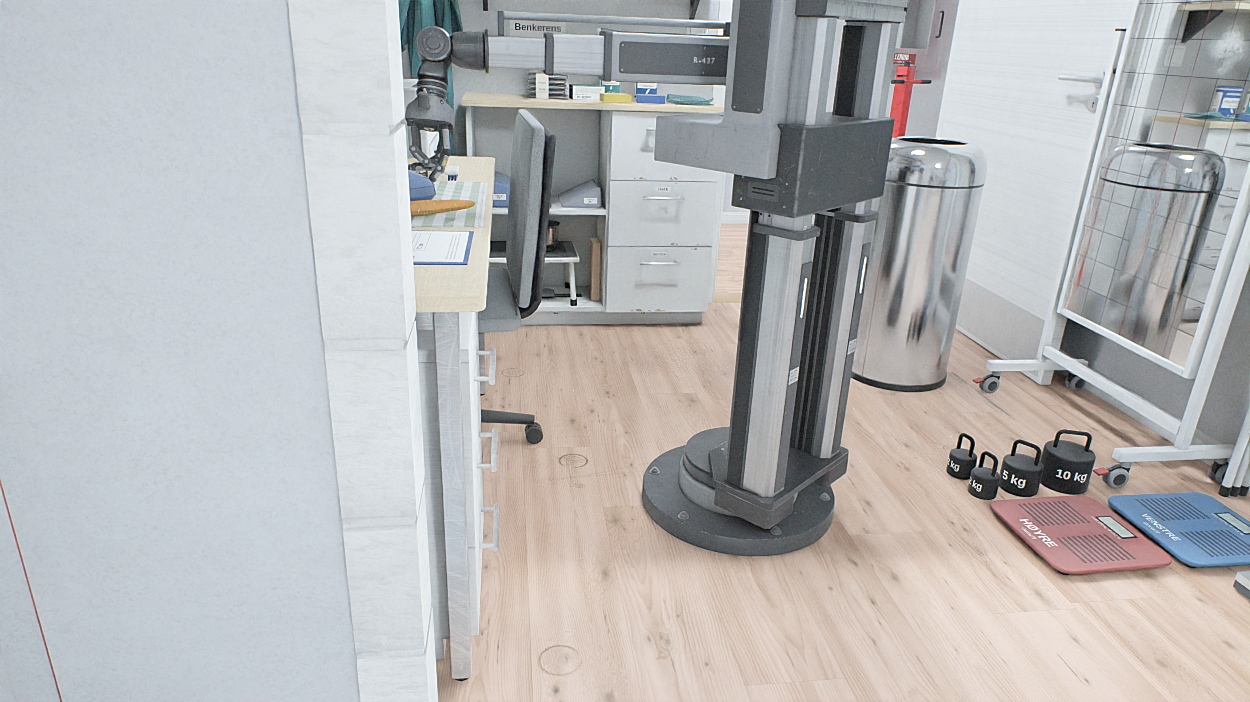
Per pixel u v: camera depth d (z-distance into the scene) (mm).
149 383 996
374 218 953
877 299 2715
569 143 3250
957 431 2507
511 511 1992
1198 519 2034
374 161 929
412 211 1598
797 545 1877
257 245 953
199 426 1026
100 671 1138
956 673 1538
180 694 1170
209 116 896
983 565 1862
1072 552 1878
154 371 992
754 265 1659
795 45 1491
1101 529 1974
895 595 1748
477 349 1640
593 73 1643
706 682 1490
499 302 2029
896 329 2706
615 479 2154
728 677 1504
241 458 1049
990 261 3139
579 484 2123
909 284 2643
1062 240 2730
